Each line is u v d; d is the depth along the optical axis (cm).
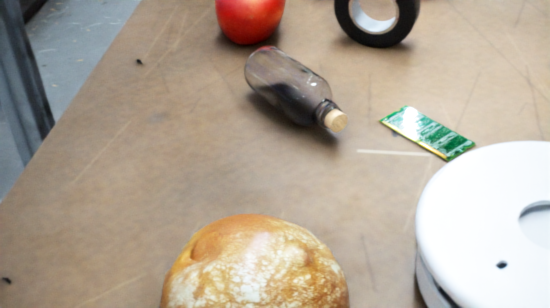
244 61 63.7
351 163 51.7
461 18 67.3
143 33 69.0
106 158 54.0
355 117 56.0
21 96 87.6
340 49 64.3
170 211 48.9
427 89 58.4
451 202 40.7
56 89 226.4
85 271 45.0
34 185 52.0
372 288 42.5
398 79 59.9
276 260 36.5
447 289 36.8
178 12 72.0
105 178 52.1
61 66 237.4
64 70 235.3
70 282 44.4
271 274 36.0
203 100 59.3
